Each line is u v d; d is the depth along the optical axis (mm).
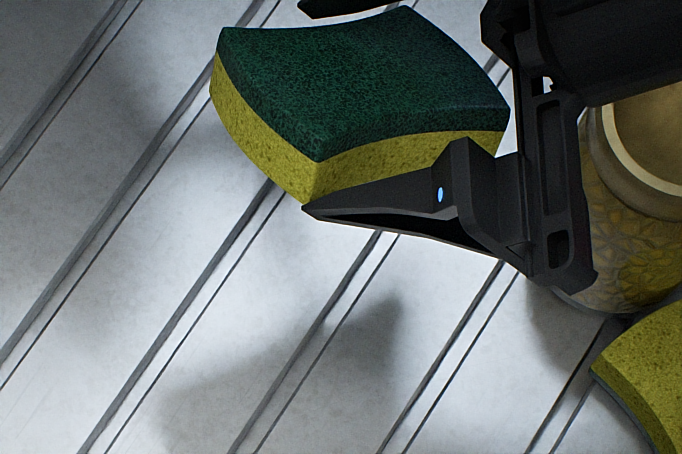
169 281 801
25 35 836
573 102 554
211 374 788
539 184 549
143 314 796
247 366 790
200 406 784
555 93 555
